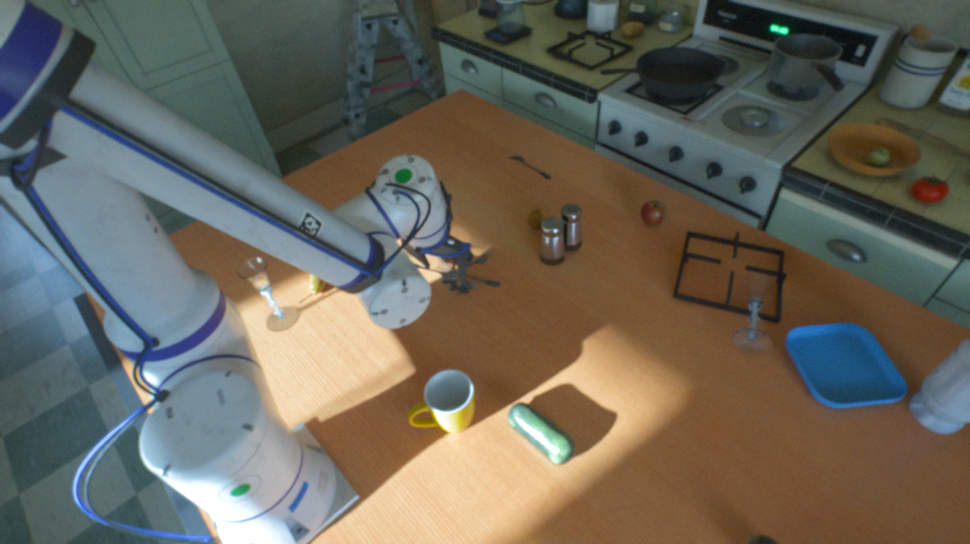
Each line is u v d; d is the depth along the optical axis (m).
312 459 0.870
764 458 0.907
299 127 3.235
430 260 1.296
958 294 1.230
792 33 1.660
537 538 0.841
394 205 0.844
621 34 1.960
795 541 0.815
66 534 1.712
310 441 0.930
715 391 1.001
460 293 1.190
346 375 1.078
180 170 0.477
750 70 1.704
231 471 0.678
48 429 1.986
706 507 0.858
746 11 1.725
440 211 0.912
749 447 0.922
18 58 0.390
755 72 1.693
